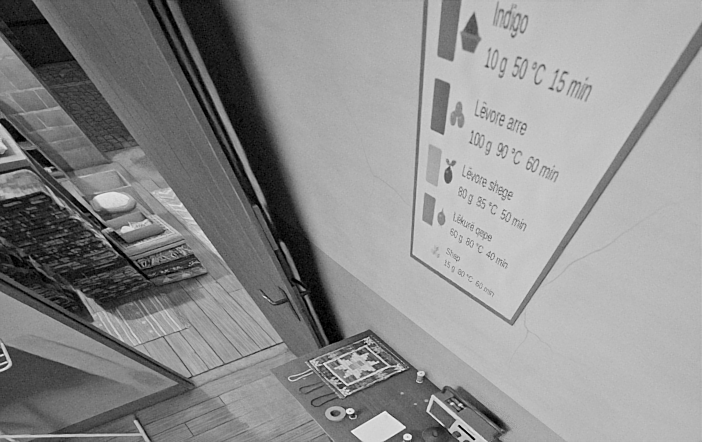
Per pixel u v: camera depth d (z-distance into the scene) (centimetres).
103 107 381.2
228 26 46.5
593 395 42.8
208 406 184.1
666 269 25.8
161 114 53.5
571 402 47.5
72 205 197.6
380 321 85.2
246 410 183.2
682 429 35.7
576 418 49.3
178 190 89.9
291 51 40.4
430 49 27.5
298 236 87.3
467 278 45.1
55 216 169.7
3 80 246.2
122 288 220.8
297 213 76.3
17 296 101.9
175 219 272.7
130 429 176.1
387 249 56.5
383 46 30.7
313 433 176.8
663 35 17.7
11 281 103.5
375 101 36.0
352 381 87.2
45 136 281.3
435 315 60.1
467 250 41.2
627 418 41.0
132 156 324.8
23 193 156.4
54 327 116.4
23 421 147.6
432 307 58.8
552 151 25.9
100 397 158.4
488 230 36.4
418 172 38.2
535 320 41.1
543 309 38.8
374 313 84.4
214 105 69.1
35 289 194.9
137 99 56.9
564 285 34.1
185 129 50.2
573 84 22.0
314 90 42.2
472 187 34.0
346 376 87.9
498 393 63.1
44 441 165.9
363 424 80.4
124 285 219.5
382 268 63.0
